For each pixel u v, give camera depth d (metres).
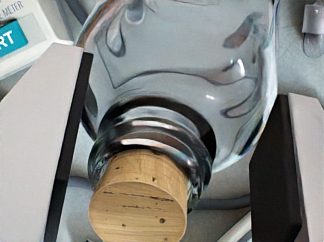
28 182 0.106
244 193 0.463
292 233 0.115
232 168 0.465
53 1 0.482
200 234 0.473
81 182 0.488
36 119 0.117
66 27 0.484
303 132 0.130
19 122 0.115
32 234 0.099
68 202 0.500
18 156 0.110
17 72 0.507
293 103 0.136
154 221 0.116
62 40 0.473
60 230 0.502
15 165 0.108
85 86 0.128
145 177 0.113
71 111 0.122
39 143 0.113
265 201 0.131
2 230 0.098
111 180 0.114
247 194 0.458
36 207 0.103
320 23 0.429
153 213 0.116
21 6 0.462
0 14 0.465
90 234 0.496
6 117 0.116
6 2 0.462
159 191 0.113
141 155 0.118
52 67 0.128
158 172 0.115
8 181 0.105
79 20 0.485
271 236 0.123
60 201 0.113
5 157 0.109
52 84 0.125
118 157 0.120
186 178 0.122
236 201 0.458
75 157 0.497
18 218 0.100
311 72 0.447
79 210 0.497
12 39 0.465
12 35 0.464
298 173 0.123
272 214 0.125
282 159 0.126
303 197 0.117
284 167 0.124
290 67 0.451
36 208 0.103
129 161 0.117
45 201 0.104
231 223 0.466
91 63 0.133
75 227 0.499
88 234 0.496
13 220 0.100
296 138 0.128
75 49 0.134
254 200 0.139
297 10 0.448
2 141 0.111
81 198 0.497
